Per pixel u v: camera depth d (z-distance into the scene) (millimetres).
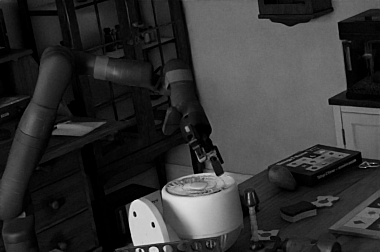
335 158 3060
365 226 2583
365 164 3063
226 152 5027
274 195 2947
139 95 4697
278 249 2553
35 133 2531
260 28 4613
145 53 5125
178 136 4917
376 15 3922
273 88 4675
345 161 3041
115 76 2526
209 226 2457
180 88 2498
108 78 2541
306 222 2702
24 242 2652
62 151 3764
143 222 2484
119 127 3979
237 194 2515
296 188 2974
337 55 4359
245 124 4874
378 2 4129
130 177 5215
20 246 2651
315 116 4554
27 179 2585
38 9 4517
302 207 2739
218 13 4764
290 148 4721
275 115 4720
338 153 3103
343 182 2962
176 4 4842
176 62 2538
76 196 4301
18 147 2553
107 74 2533
